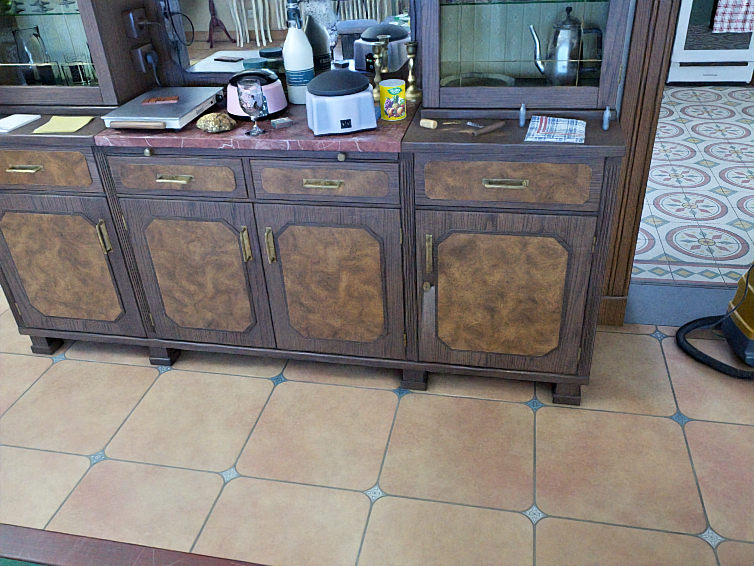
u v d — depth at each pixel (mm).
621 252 2369
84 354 2558
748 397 2151
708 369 2280
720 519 1759
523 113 1806
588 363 2056
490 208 1854
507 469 1947
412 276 2026
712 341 2412
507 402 2194
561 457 1975
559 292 1940
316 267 2074
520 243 1883
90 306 2367
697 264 2878
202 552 1760
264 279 2148
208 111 2133
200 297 2238
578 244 1853
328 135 1862
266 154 1908
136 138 1950
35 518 1889
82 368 2482
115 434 2168
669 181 3644
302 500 1890
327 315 2165
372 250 1998
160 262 2194
